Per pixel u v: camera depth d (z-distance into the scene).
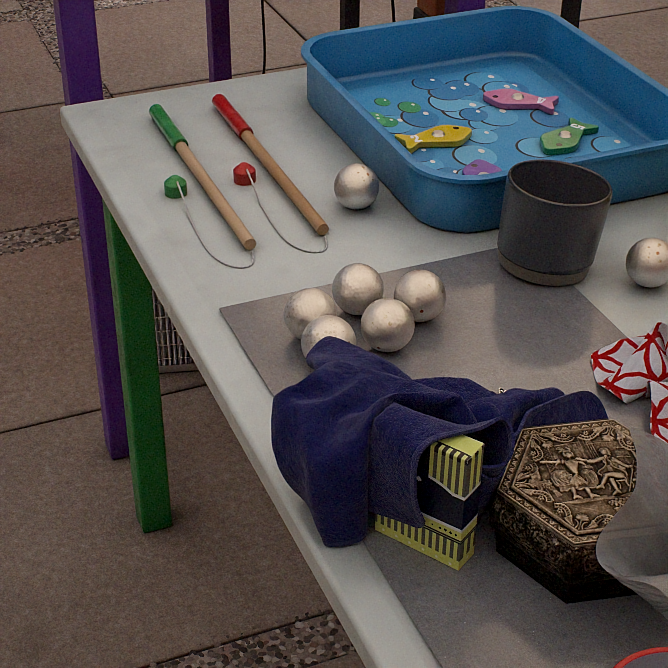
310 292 1.055
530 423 0.910
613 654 0.803
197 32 3.153
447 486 0.830
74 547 1.714
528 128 1.397
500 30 1.540
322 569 0.870
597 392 1.020
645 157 1.251
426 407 0.883
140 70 2.968
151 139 1.380
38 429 1.913
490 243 1.210
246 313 1.107
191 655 1.567
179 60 3.015
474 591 0.846
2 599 1.638
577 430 0.892
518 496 0.840
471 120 1.412
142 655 1.565
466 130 1.375
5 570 1.679
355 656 1.566
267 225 1.235
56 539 1.726
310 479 0.858
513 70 1.522
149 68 2.977
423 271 1.083
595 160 1.221
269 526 1.749
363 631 0.823
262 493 1.803
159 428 1.650
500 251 1.154
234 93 1.476
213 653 1.568
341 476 0.849
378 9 3.282
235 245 1.205
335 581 0.858
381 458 0.843
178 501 1.788
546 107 1.425
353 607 0.839
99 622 1.608
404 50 1.505
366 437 0.843
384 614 0.834
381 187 1.297
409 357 1.057
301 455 0.864
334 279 1.094
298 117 1.426
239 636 1.592
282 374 1.037
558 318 1.104
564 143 1.351
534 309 1.115
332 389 0.897
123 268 1.507
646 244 1.128
